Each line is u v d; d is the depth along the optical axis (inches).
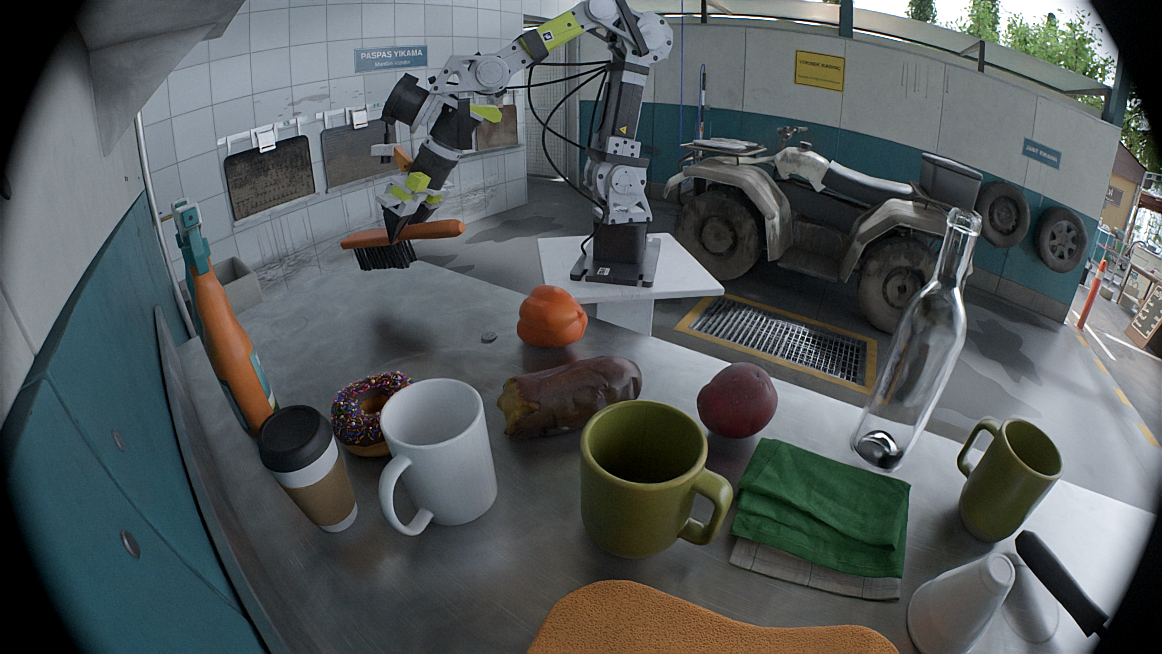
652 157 180.68
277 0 69.03
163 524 4.93
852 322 93.58
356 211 117.55
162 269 51.56
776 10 145.45
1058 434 51.23
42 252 3.23
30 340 2.42
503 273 116.02
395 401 12.83
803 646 6.89
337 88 96.77
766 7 143.39
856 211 94.16
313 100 92.25
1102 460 41.37
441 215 146.41
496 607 10.45
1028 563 8.04
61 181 4.58
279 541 11.24
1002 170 95.06
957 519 11.26
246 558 8.32
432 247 135.98
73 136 5.76
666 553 12.11
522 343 22.59
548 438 16.64
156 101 54.62
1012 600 7.52
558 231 147.42
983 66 87.35
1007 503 8.91
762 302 101.93
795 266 96.02
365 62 100.15
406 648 8.95
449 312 25.55
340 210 112.73
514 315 25.20
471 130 21.74
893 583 9.64
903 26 109.63
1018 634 6.40
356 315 25.31
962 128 99.51
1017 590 7.74
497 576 11.37
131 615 2.13
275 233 97.01
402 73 112.19
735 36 135.22
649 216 26.59
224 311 13.37
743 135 153.38
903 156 119.12
